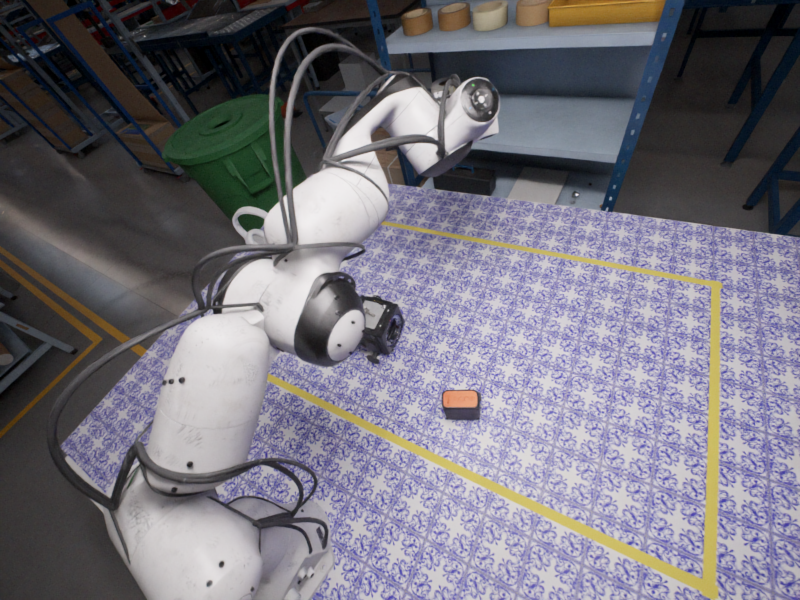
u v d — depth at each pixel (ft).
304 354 1.283
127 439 2.993
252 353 1.202
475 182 5.153
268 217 1.300
